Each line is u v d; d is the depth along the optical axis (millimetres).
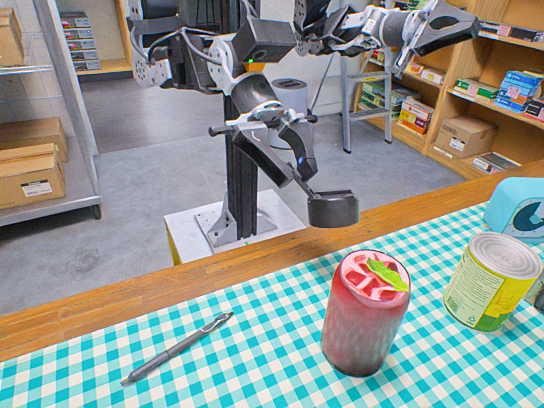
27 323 416
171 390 361
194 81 524
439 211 637
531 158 2114
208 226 1000
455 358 404
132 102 2995
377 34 629
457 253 548
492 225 580
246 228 947
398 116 2687
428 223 606
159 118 2753
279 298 461
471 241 421
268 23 421
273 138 2398
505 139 2222
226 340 409
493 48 2152
